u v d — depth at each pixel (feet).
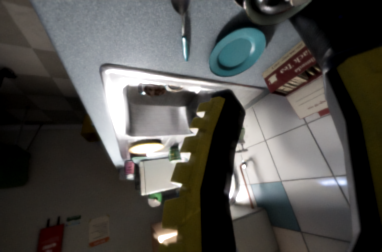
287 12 0.603
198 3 0.695
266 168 1.771
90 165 6.514
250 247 1.509
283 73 1.144
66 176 6.031
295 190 1.468
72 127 6.800
